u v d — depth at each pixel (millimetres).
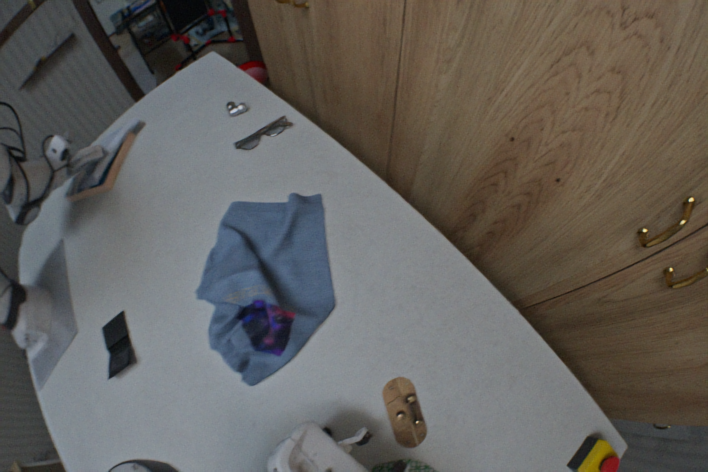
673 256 219
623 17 117
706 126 102
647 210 235
